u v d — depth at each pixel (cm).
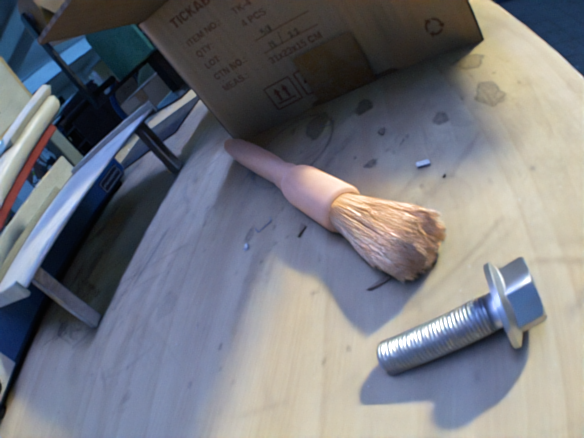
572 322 7.7
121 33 64.6
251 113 29.4
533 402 7.1
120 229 36.8
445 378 9.4
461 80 19.1
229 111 29.4
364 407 10.2
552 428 6.2
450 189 14.3
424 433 8.5
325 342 12.9
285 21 23.2
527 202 11.4
